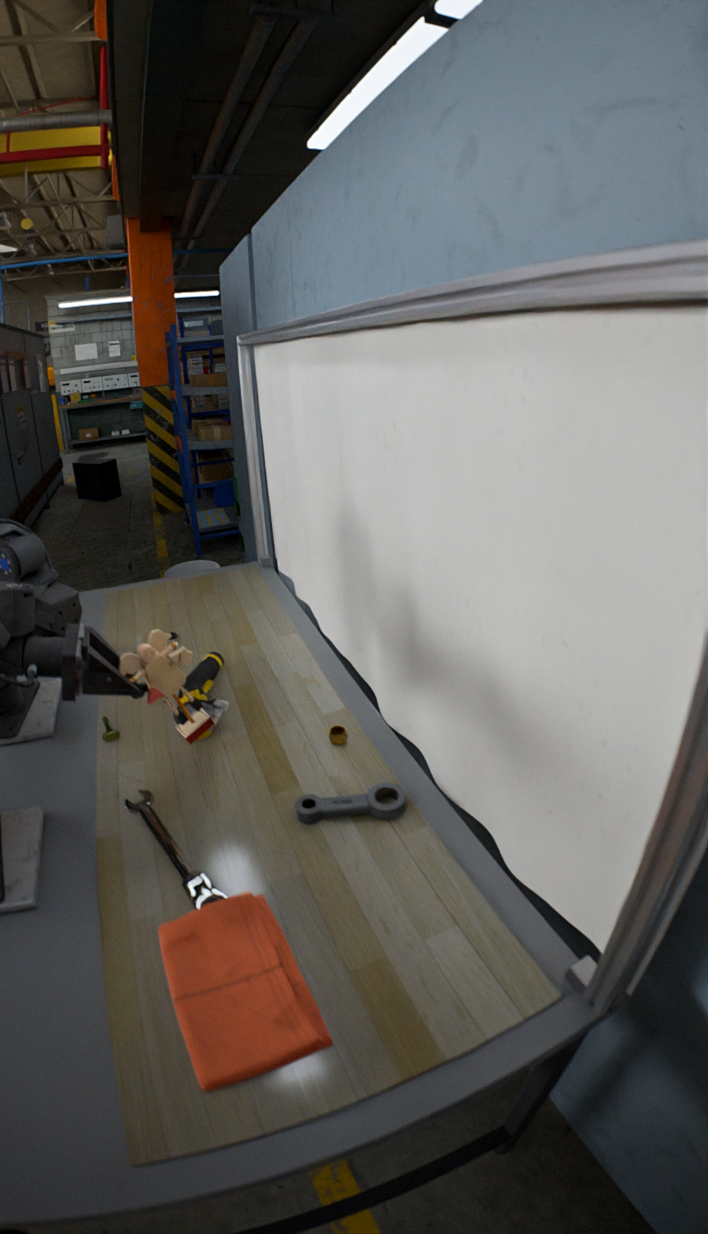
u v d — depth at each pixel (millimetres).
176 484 5061
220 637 1221
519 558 520
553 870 536
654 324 344
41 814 672
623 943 378
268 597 1422
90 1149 264
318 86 2251
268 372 1399
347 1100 341
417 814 709
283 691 1014
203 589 1481
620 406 387
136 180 3319
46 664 636
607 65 388
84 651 654
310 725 913
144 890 575
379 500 813
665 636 383
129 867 608
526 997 435
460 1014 424
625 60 369
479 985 455
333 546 1087
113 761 810
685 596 361
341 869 621
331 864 629
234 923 527
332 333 929
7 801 699
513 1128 570
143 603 1399
